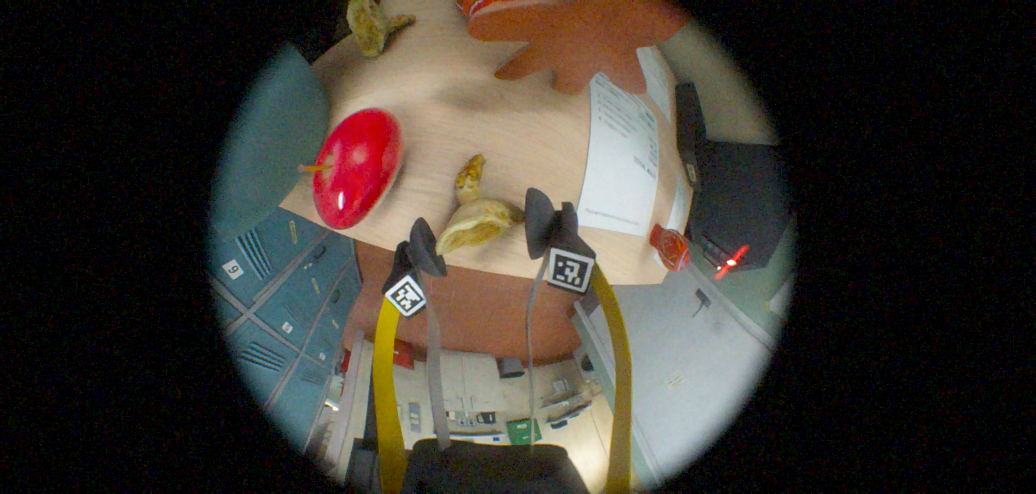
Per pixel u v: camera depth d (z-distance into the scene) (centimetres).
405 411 55.7
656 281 26.7
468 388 107.6
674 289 44.9
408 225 12.3
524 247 14.8
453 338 141.0
